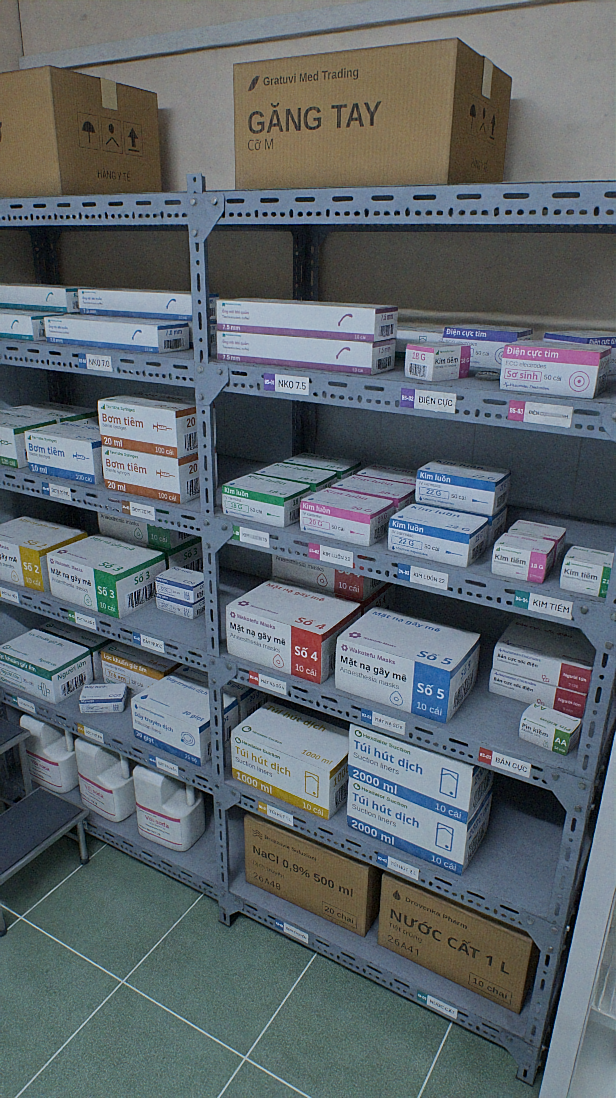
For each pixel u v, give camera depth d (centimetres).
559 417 122.0
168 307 172.1
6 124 167.9
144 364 163.0
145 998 192.8
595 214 148.9
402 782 166.1
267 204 136.1
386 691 160.4
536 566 134.2
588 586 130.3
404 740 163.3
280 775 185.5
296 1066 177.2
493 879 165.5
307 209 132.5
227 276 199.7
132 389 229.5
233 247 196.0
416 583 145.9
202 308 150.4
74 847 241.5
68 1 197.2
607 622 128.6
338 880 192.6
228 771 198.6
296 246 186.8
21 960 202.3
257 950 207.0
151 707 203.2
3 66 205.7
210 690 185.6
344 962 193.6
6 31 204.3
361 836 177.2
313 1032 185.2
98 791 231.3
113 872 232.1
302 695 170.7
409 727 158.1
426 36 156.3
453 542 140.7
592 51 142.4
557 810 186.6
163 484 173.8
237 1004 191.8
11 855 210.1
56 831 219.7
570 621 132.4
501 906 175.9
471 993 180.6
